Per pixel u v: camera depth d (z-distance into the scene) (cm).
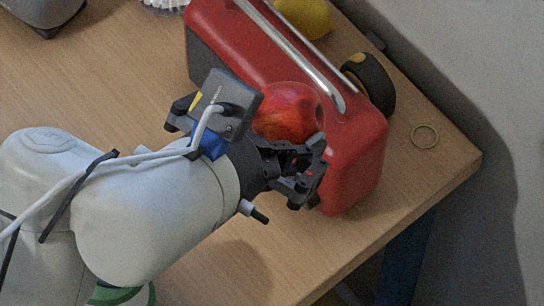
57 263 106.1
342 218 160.1
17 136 106.1
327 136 147.3
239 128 107.7
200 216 106.5
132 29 171.1
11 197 104.8
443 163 163.5
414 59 169.6
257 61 151.2
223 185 109.7
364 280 230.1
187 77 168.2
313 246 158.5
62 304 107.5
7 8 166.2
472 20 153.1
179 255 105.2
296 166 122.9
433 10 158.7
